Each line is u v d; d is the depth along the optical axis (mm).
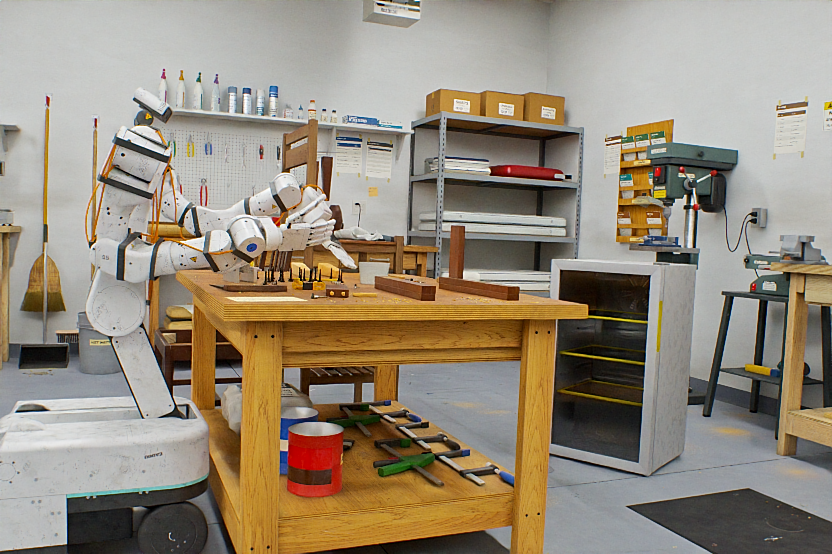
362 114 5743
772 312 4128
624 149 5291
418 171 5958
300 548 1860
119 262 1892
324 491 1996
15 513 1786
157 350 3452
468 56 6053
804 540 2308
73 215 5002
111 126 5054
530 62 6280
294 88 5524
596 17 5695
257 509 1771
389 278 2214
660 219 4929
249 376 1741
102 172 1813
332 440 1999
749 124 4293
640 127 5199
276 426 1775
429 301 1938
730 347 4414
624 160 5345
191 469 1980
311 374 3269
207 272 2818
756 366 3905
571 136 6002
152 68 5128
